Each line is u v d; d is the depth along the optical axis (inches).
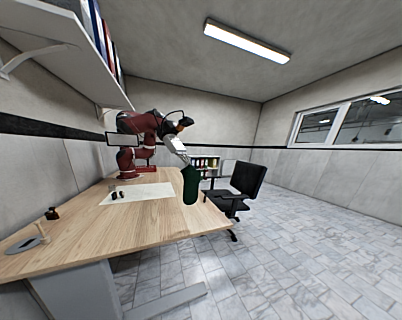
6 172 14.80
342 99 63.96
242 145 120.99
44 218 17.72
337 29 42.69
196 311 22.26
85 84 25.71
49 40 14.90
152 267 30.13
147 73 71.71
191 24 42.44
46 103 20.70
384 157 52.88
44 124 20.07
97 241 13.79
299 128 88.21
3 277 9.85
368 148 56.78
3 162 14.56
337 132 69.07
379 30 42.61
